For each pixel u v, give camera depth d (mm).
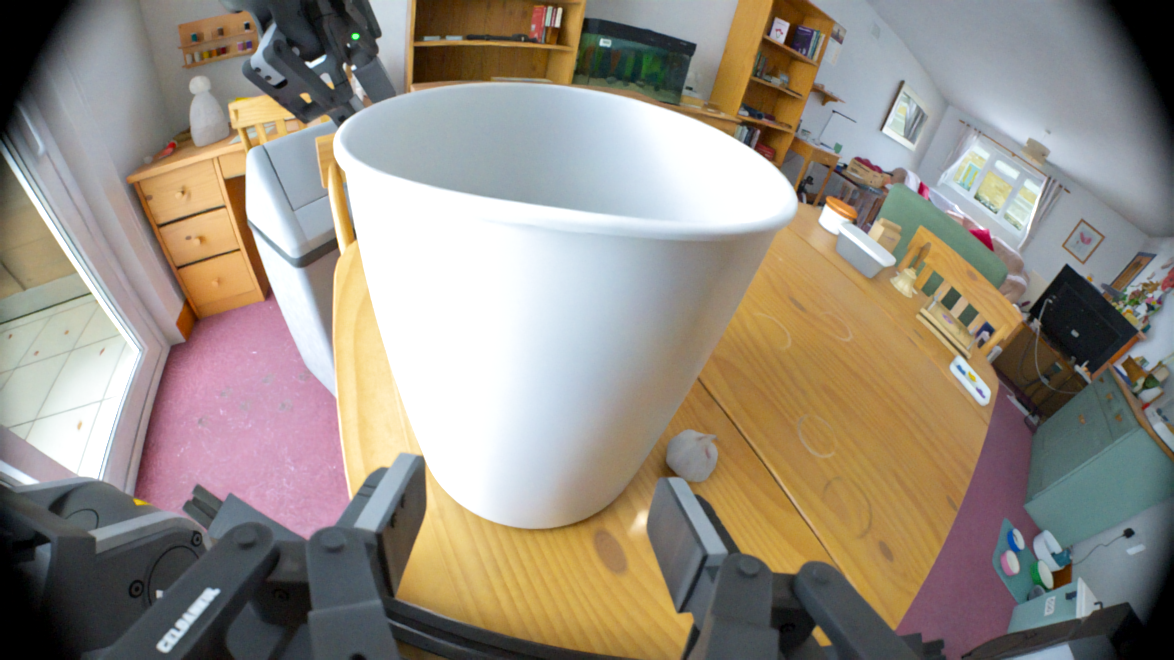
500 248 106
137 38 568
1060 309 1651
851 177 2990
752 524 331
